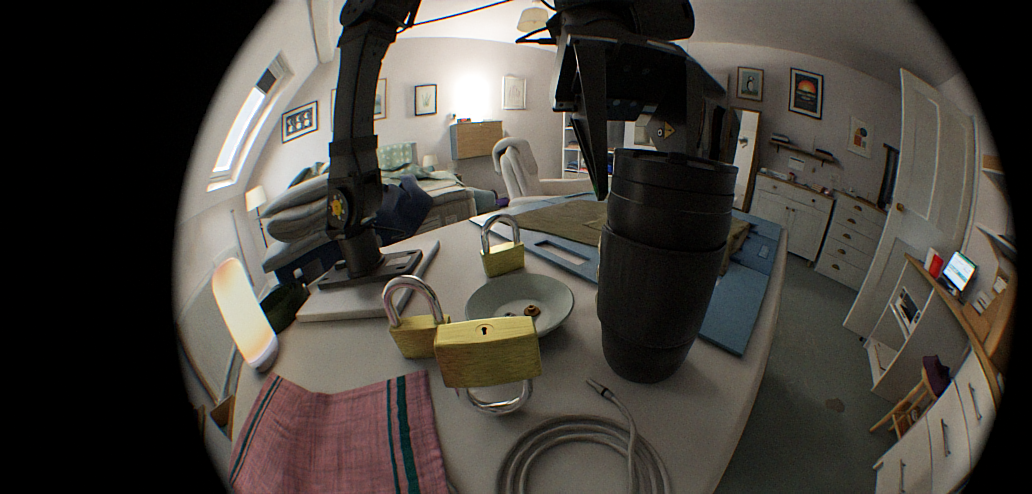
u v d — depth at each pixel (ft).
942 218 1.667
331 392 0.450
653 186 0.389
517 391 0.599
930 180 1.708
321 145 4.705
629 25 0.527
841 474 1.692
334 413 0.398
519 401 0.525
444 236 1.472
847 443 2.058
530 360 0.445
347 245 0.786
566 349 0.739
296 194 1.999
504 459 0.430
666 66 0.451
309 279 0.882
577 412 0.561
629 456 0.447
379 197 0.853
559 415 0.550
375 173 0.784
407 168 5.041
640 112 0.601
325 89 3.728
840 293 5.834
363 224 0.847
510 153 4.422
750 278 1.120
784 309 5.082
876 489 1.158
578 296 0.977
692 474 0.420
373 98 0.608
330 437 0.336
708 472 0.419
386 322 0.754
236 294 0.240
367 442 0.375
